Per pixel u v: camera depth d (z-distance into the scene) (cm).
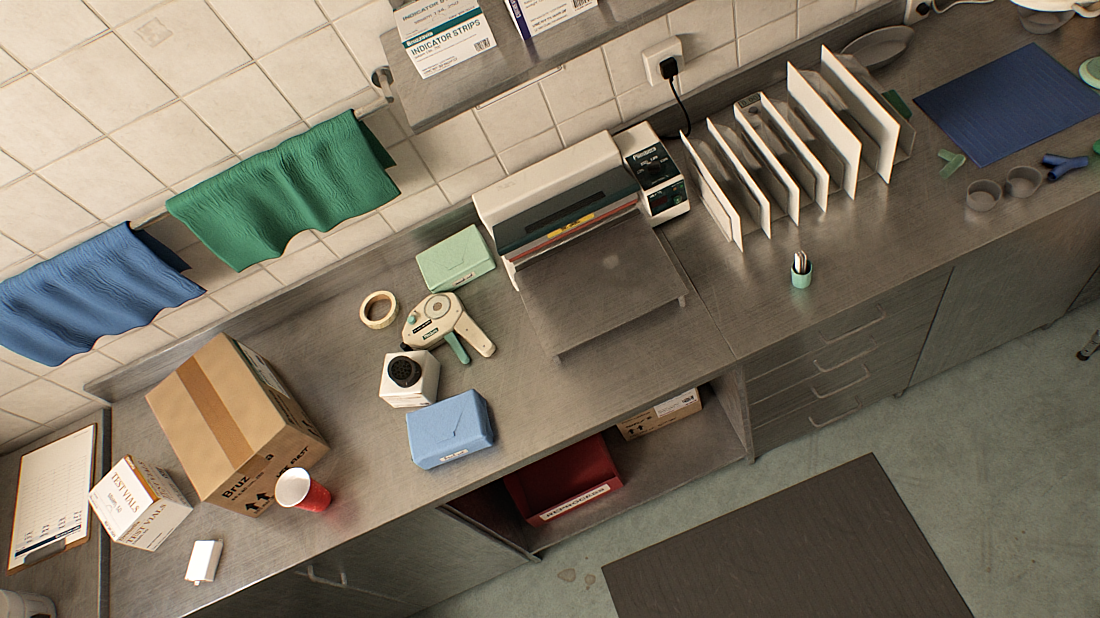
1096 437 197.8
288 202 141.6
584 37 113.3
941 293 158.4
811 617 194.7
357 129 131.8
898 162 152.7
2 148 121.1
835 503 207.1
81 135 124.0
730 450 210.1
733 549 208.5
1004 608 184.4
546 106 156.1
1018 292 175.6
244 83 127.2
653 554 213.7
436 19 112.8
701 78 165.6
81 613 152.6
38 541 164.4
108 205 136.9
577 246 157.1
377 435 154.5
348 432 156.9
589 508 212.9
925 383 217.3
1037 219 138.7
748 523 210.8
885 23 169.2
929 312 165.0
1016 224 139.2
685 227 159.5
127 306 145.1
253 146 138.2
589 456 220.4
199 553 148.6
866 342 166.0
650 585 209.7
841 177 149.8
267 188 136.3
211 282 162.2
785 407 182.3
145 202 139.4
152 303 148.8
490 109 151.3
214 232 139.6
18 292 133.9
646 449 217.1
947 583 190.1
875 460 209.9
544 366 151.8
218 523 154.4
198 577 145.9
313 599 172.8
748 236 154.0
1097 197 140.1
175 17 114.1
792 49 165.3
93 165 129.3
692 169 158.9
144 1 110.6
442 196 166.5
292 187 136.4
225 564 149.1
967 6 168.8
